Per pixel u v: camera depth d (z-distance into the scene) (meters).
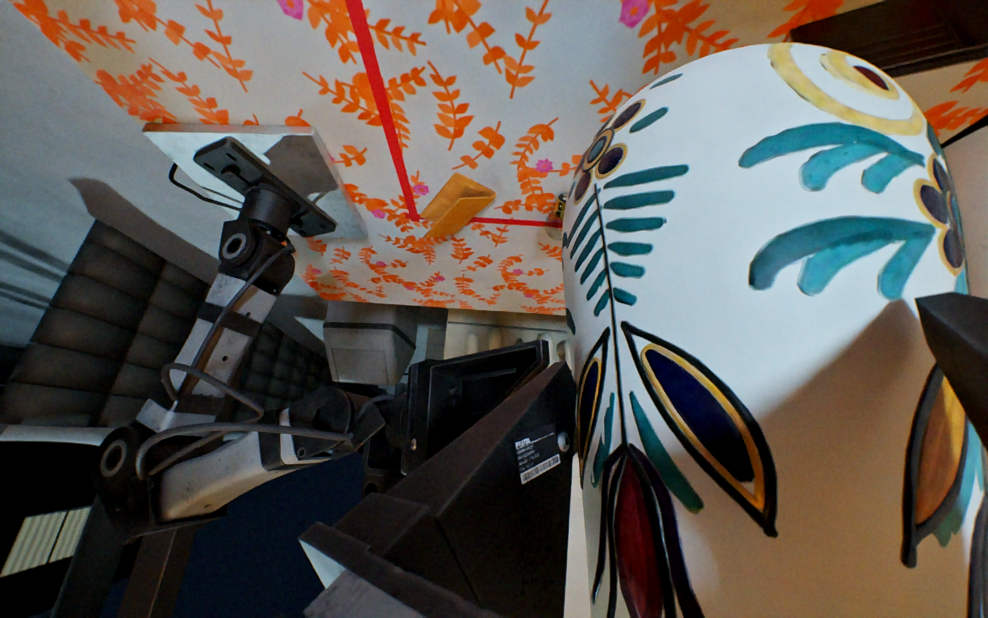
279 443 0.303
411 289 0.813
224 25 0.291
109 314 1.914
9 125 1.219
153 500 0.320
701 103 0.099
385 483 0.270
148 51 0.316
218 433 0.309
